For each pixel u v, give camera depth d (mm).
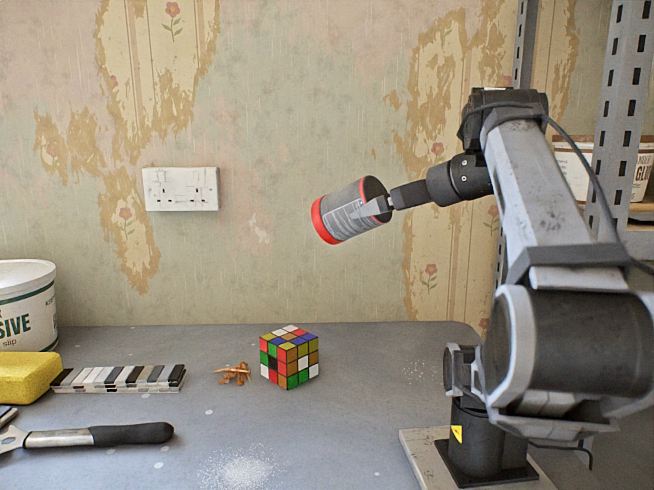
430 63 916
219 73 908
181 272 1005
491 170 401
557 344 239
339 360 840
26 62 892
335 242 671
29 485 545
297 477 556
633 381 237
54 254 986
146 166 947
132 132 930
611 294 256
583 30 910
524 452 542
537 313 247
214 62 903
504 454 538
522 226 307
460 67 920
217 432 640
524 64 891
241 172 956
